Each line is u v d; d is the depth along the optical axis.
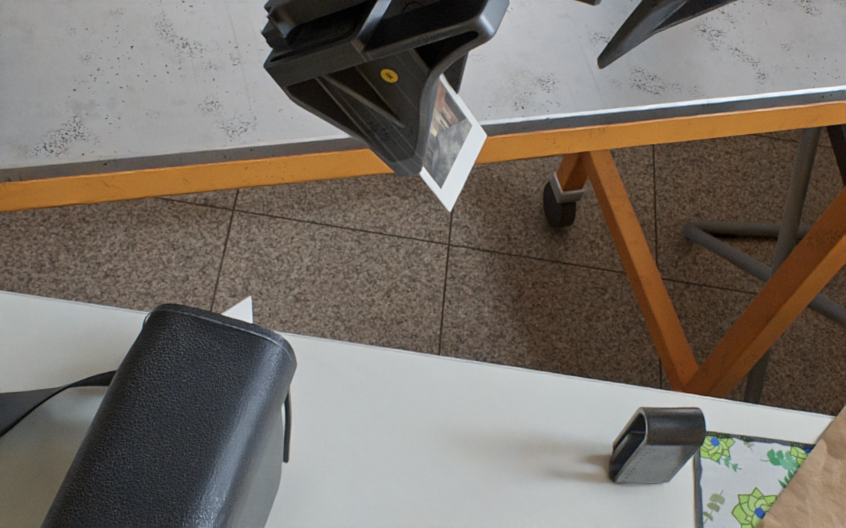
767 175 1.793
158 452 0.456
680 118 0.774
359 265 1.580
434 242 1.621
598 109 0.741
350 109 0.462
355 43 0.404
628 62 0.769
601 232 1.679
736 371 1.223
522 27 0.771
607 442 0.646
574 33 0.775
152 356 0.480
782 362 1.607
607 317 1.600
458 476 0.620
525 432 0.641
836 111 0.816
